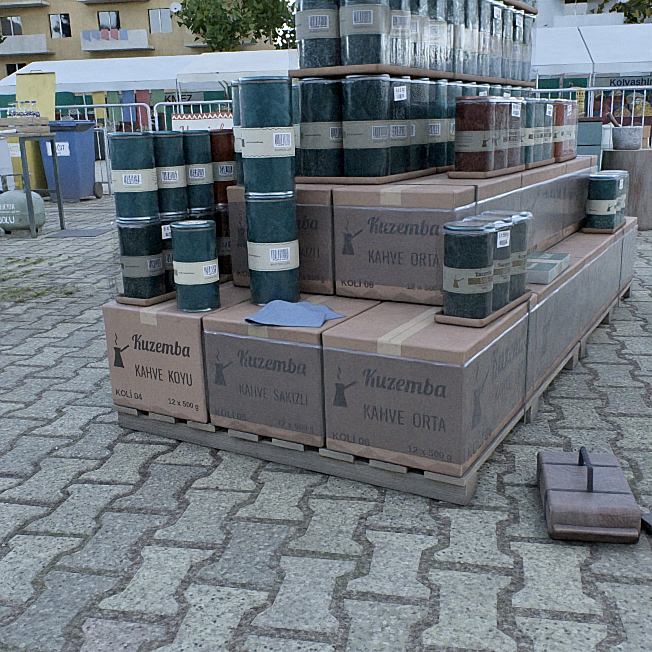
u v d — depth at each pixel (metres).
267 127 1.773
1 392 2.377
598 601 1.268
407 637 1.192
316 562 1.401
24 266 4.600
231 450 1.882
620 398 2.167
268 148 1.784
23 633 1.227
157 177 1.953
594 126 5.018
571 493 1.476
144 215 1.890
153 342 1.902
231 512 1.596
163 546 1.474
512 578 1.338
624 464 1.759
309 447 1.775
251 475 1.762
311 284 1.996
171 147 1.945
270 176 1.802
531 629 1.201
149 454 1.887
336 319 1.742
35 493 1.701
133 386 1.978
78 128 8.416
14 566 1.417
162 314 1.864
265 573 1.371
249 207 1.844
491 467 1.763
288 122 1.798
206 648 1.179
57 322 3.228
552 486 1.506
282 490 1.681
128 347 1.952
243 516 1.578
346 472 1.721
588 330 2.609
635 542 1.422
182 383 1.887
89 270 4.410
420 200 1.786
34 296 3.725
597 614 1.235
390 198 1.823
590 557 1.395
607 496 1.460
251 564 1.401
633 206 5.233
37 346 2.872
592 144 5.048
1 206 5.769
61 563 1.423
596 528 1.416
